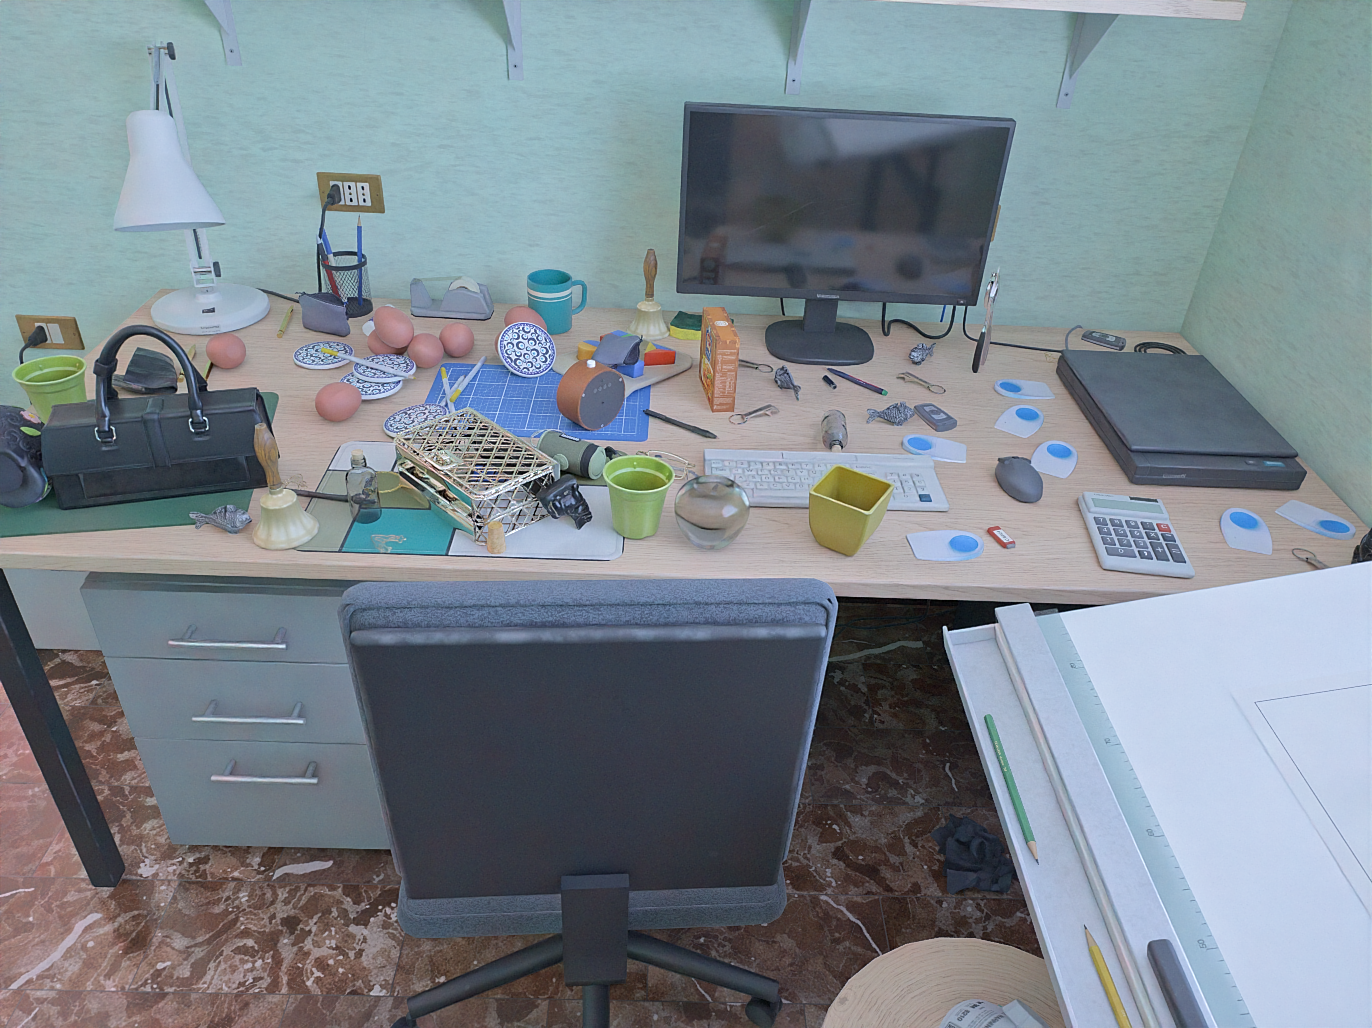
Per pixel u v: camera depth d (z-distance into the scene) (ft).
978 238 5.770
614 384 5.164
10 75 5.847
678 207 6.313
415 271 6.526
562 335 6.164
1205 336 6.491
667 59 5.836
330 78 5.874
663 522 4.577
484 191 6.246
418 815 3.228
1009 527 4.685
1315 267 5.419
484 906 3.942
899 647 7.644
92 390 5.311
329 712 5.168
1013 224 6.395
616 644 2.804
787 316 6.578
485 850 3.377
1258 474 5.007
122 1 5.639
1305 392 5.465
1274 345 5.757
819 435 5.307
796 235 5.750
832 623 2.962
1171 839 2.739
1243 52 5.847
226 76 5.862
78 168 6.143
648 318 6.138
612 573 4.260
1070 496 4.935
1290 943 2.451
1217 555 4.583
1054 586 4.332
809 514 4.370
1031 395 5.786
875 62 5.856
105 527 4.312
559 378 5.672
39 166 6.134
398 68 5.848
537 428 5.199
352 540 4.340
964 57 5.846
